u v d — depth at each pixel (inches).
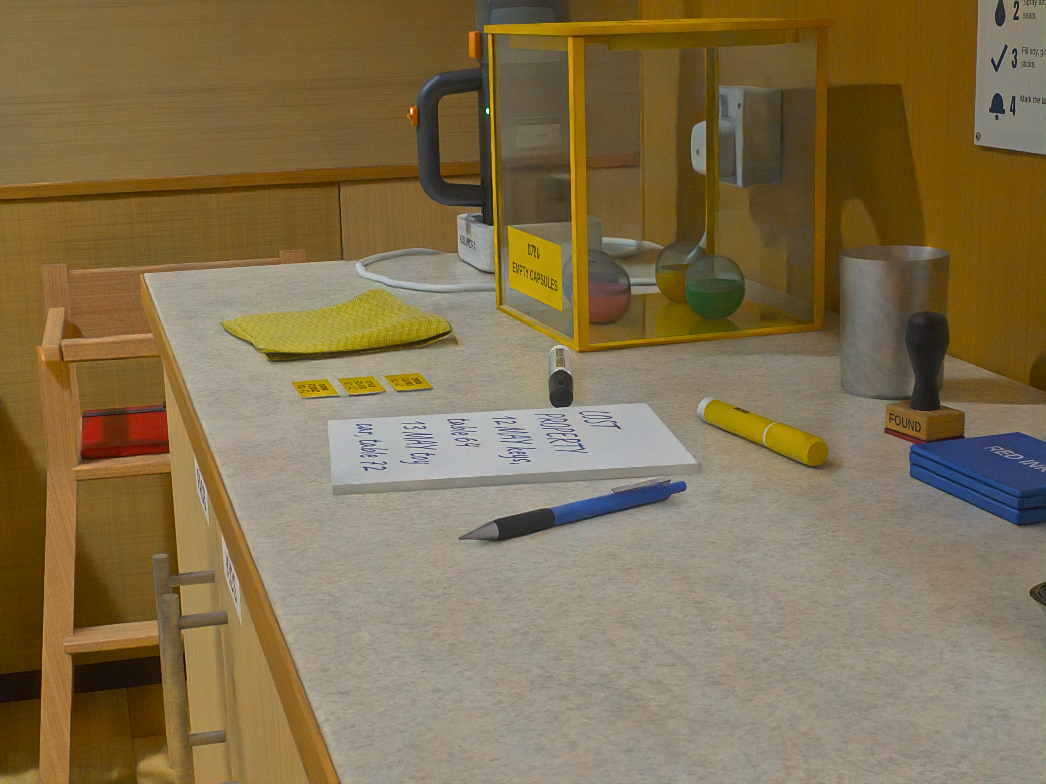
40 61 107.12
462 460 37.98
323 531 33.93
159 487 114.08
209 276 66.36
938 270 42.90
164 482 114.10
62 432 93.59
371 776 23.13
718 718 24.68
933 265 42.75
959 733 23.96
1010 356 46.11
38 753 106.75
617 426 40.60
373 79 112.82
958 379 45.58
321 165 113.11
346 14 111.47
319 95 112.12
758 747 23.70
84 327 104.32
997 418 41.36
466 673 26.59
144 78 108.99
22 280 108.95
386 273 65.90
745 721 24.56
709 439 40.14
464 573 31.23
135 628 95.51
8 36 106.31
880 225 52.79
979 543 32.11
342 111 112.73
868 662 26.58
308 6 110.73
